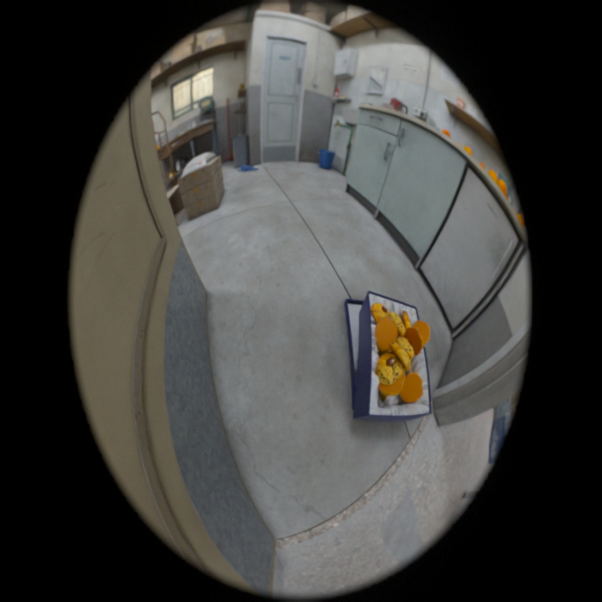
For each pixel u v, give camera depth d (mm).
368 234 881
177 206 871
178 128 931
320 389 396
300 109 1252
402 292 642
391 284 659
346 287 607
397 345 283
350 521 151
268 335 467
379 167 786
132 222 85
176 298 253
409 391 279
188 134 1002
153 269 160
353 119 893
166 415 109
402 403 305
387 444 293
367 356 349
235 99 1203
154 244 168
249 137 1332
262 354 432
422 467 198
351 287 610
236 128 1694
